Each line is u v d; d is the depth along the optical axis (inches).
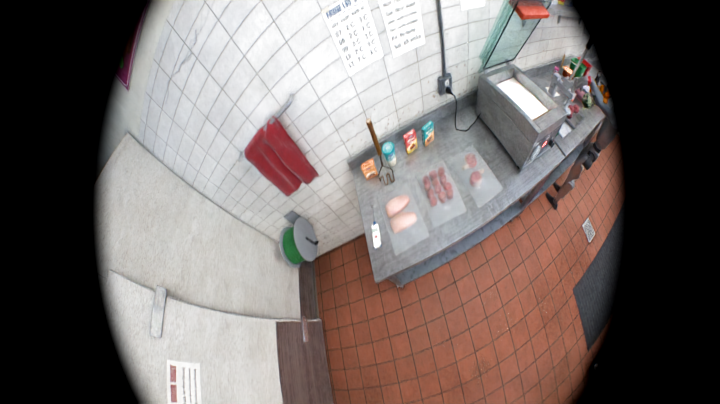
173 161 22.50
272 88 24.17
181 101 16.12
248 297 40.64
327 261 79.14
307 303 67.68
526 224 41.87
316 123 32.59
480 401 28.70
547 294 28.71
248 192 39.99
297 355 45.77
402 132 38.80
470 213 26.26
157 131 15.58
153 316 10.71
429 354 44.63
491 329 37.38
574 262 23.71
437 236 27.95
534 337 26.73
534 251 36.95
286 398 33.09
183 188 27.18
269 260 55.40
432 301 51.78
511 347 30.76
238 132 27.26
